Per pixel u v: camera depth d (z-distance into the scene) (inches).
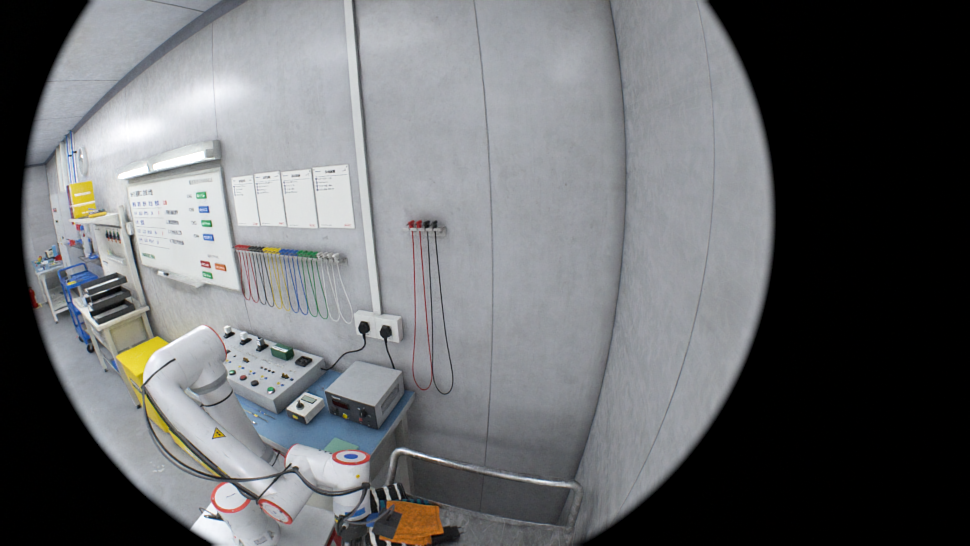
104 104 79.35
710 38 8.84
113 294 81.00
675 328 14.04
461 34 33.00
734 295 8.36
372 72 38.48
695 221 12.55
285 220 49.46
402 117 38.04
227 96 50.63
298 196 47.28
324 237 46.80
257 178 50.50
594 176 30.24
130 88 68.34
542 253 34.13
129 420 70.50
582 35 27.69
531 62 30.60
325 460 22.93
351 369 44.36
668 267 16.27
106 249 90.15
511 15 30.26
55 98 61.73
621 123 27.98
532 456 39.23
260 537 24.09
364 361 48.60
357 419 38.25
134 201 75.28
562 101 30.14
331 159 43.59
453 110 35.28
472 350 40.15
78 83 59.10
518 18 30.04
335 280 47.56
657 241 18.74
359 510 20.62
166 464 57.93
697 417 9.20
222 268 59.23
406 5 34.80
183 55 54.94
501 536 22.39
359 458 22.88
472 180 36.00
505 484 42.25
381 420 38.00
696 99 11.42
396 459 30.56
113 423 67.49
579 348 33.99
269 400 40.29
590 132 29.56
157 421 68.92
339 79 40.64
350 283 46.43
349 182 42.91
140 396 70.07
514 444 40.14
